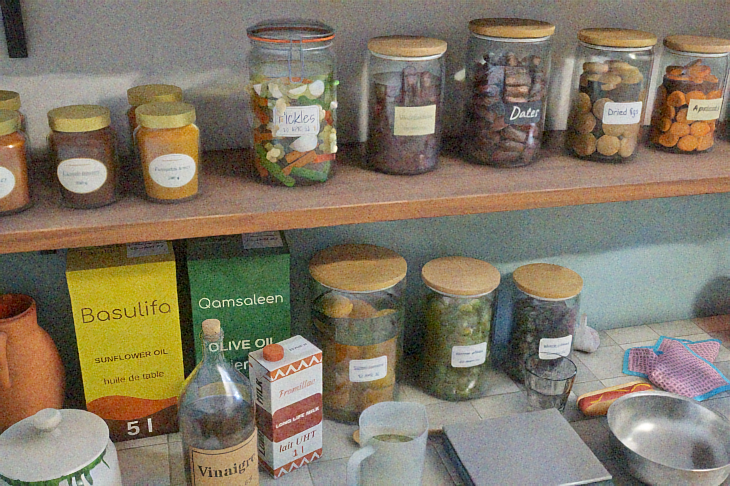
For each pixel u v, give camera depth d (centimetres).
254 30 106.3
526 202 108.6
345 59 122.7
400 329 125.1
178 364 120.3
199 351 119.9
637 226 150.1
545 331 133.7
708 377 139.3
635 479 117.2
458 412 131.6
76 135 95.4
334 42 121.2
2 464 94.1
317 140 106.3
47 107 114.0
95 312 113.1
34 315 112.9
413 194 105.9
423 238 138.9
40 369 112.7
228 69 118.6
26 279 123.1
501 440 118.8
